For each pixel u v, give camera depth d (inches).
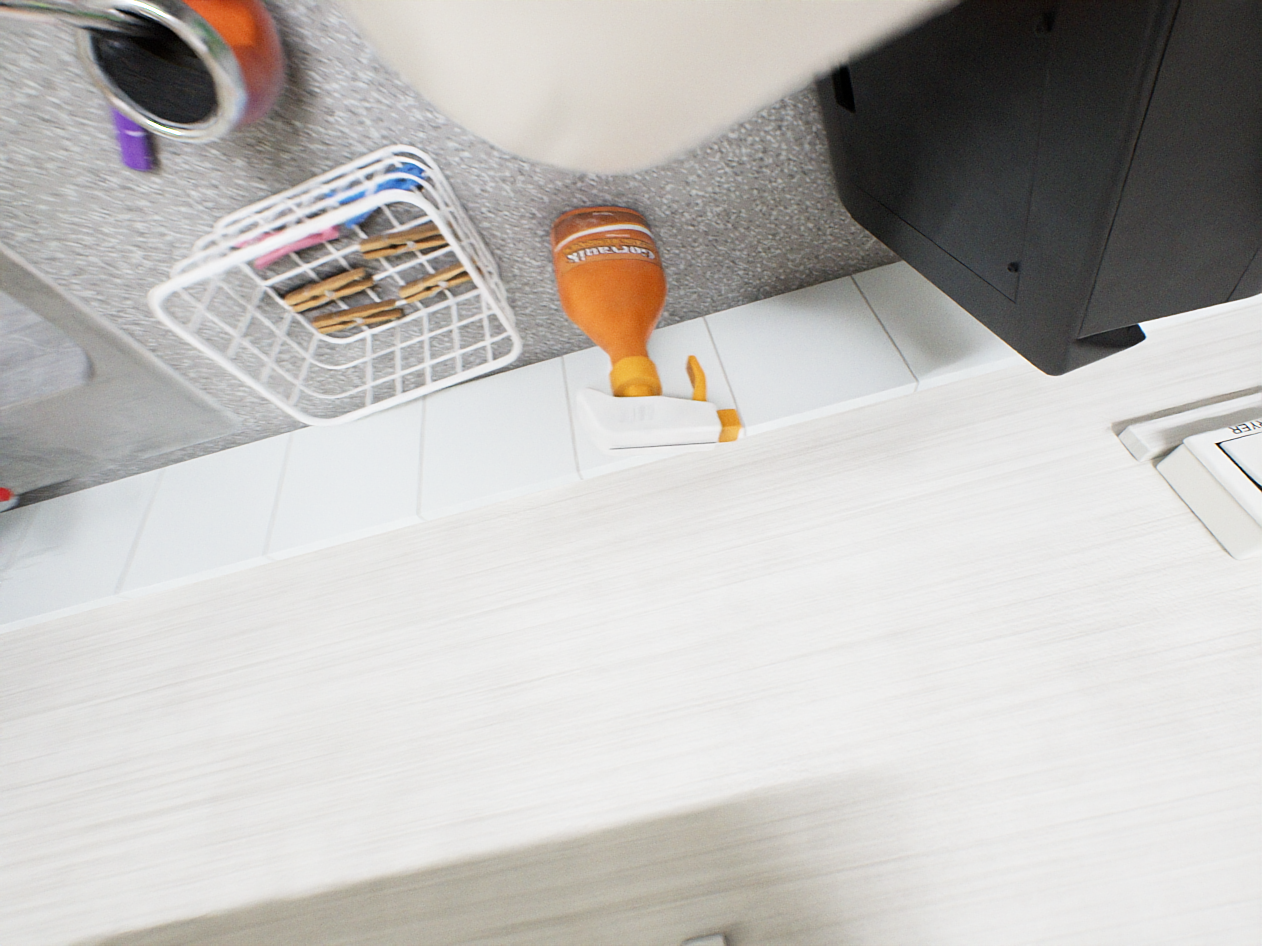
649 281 15.15
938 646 14.14
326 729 16.13
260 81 10.95
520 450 19.57
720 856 12.72
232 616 18.88
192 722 17.08
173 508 21.43
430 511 18.93
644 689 14.99
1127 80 7.02
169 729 17.11
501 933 12.76
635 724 14.57
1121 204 8.41
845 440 17.85
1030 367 17.94
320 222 12.32
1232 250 9.10
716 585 16.13
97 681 18.55
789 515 16.85
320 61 12.70
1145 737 12.36
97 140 13.17
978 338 18.28
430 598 17.75
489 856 13.62
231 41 10.16
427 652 16.79
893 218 14.79
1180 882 11.04
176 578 19.55
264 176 14.48
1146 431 15.42
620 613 16.25
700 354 20.32
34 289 15.70
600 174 16.04
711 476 18.11
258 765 15.96
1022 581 14.57
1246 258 9.23
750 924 11.98
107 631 19.58
